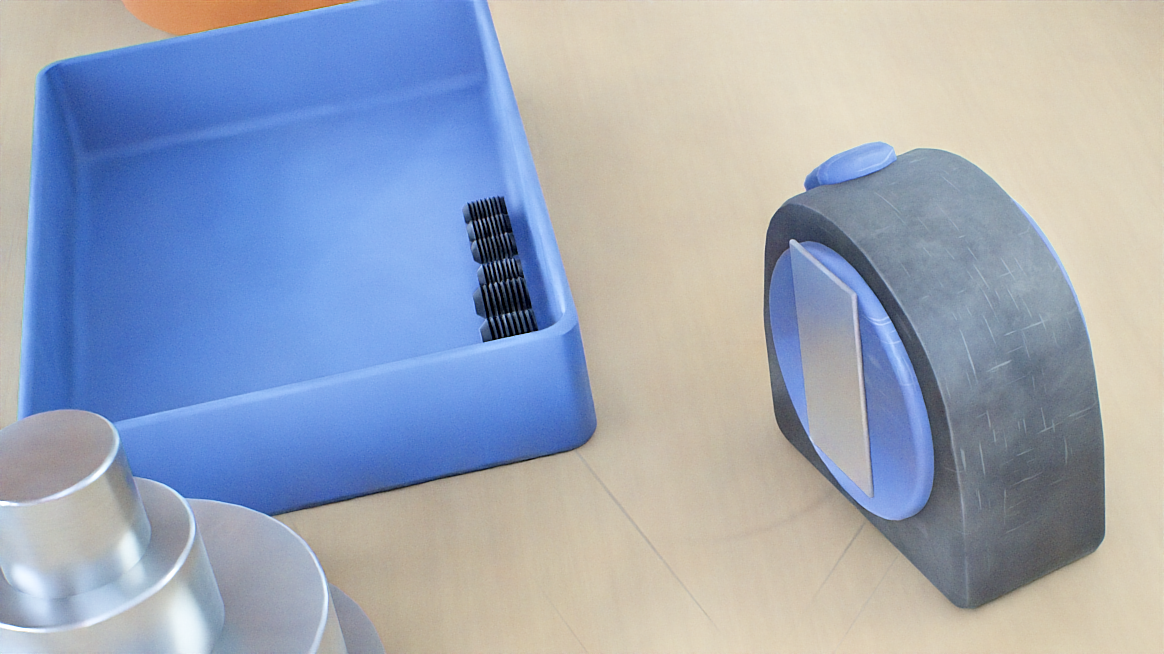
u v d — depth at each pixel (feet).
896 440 1.349
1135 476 1.479
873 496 1.409
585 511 1.510
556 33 2.030
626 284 1.711
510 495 1.531
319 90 1.930
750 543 1.467
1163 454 1.493
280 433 1.496
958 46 1.936
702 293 1.691
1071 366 1.332
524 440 1.541
